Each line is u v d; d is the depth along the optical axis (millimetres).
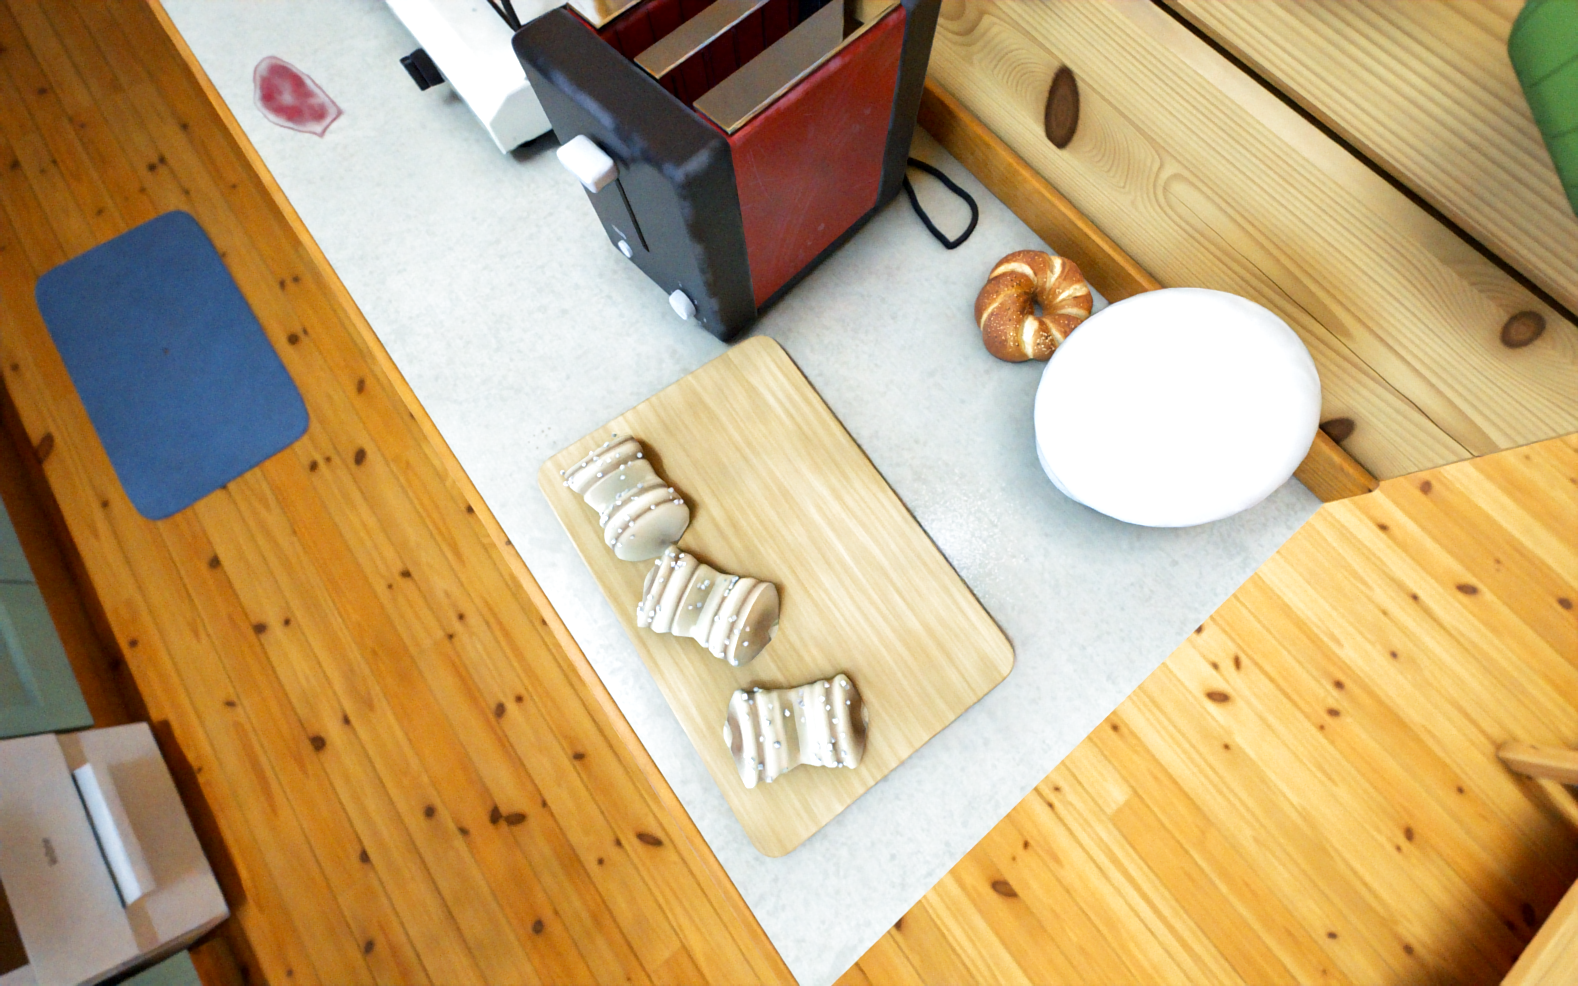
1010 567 405
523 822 1142
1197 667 1253
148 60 1702
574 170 308
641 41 329
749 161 308
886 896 345
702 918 1101
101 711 1143
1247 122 322
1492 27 232
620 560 383
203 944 1074
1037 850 1145
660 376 443
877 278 472
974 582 401
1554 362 280
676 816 355
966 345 456
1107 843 1151
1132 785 1182
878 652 369
